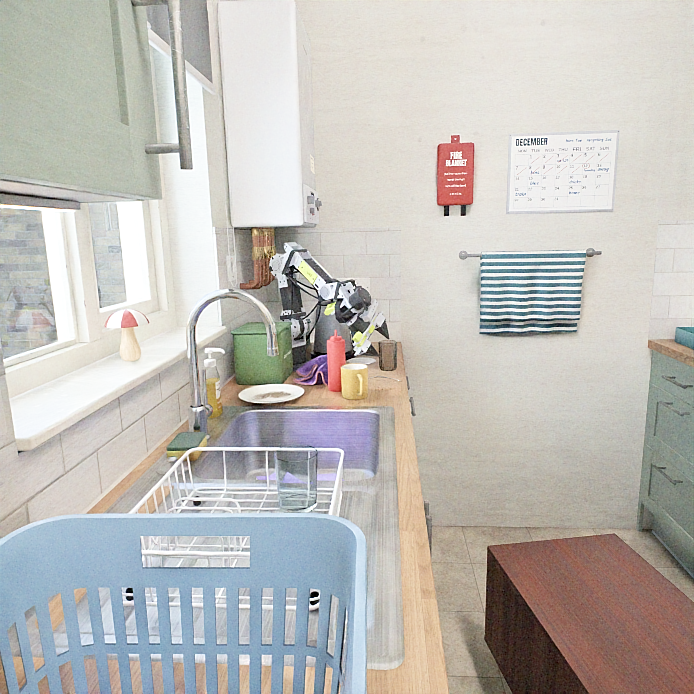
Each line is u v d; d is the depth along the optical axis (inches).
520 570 57.32
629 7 83.28
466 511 101.79
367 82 88.04
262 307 47.72
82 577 20.60
